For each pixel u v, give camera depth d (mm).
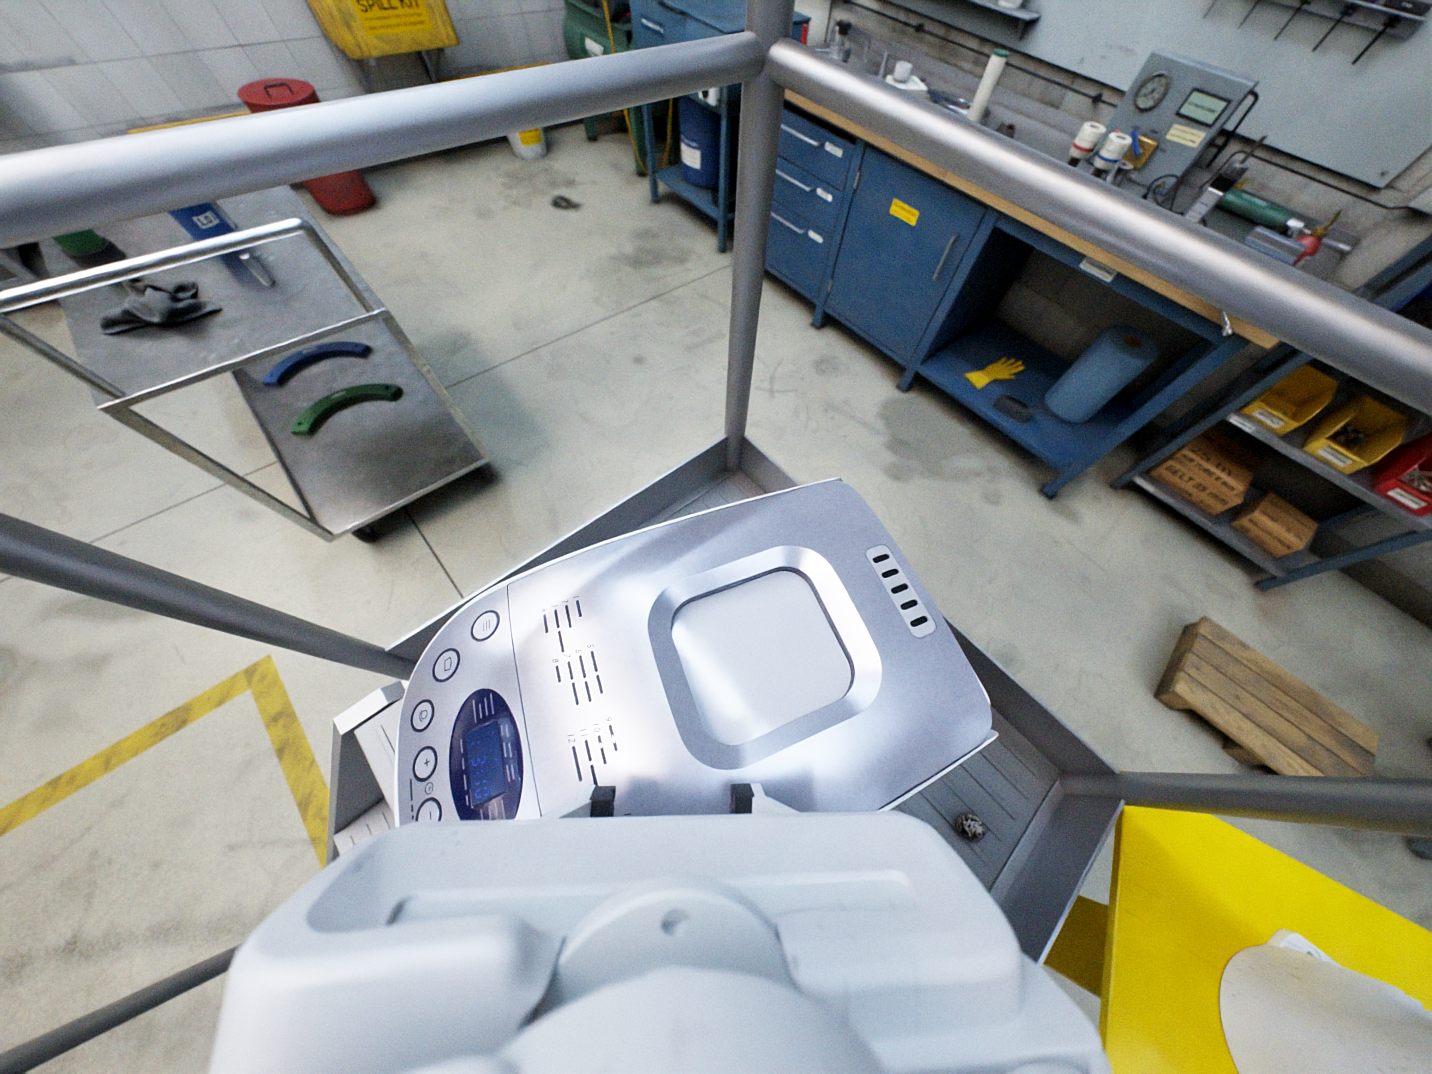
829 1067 59
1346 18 1229
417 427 1659
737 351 490
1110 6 1518
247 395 1666
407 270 2413
